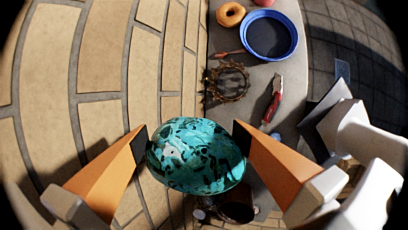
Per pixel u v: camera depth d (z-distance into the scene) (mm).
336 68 567
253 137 72
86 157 102
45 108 52
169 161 78
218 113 405
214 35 361
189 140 87
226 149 83
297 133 303
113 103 134
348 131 137
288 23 239
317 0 450
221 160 79
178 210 329
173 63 240
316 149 247
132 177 170
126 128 162
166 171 77
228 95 380
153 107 208
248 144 75
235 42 338
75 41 69
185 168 76
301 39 245
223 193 449
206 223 536
